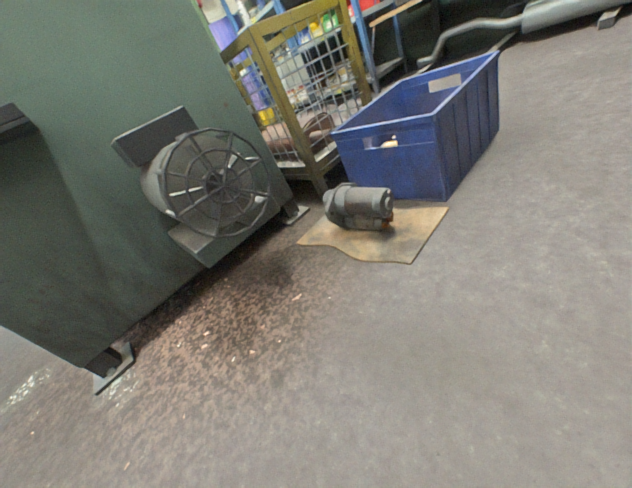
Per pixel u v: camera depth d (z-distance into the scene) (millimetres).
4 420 702
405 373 390
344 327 495
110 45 535
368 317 491
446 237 568
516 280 431
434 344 405
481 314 411
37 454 560
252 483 360
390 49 2172
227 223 524
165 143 496
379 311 491
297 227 875
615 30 1079
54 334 567
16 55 461
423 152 610
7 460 583
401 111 953
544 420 293
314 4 751
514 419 304
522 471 271
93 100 535
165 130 492
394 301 495
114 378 640
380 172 733
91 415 585
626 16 1152
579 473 256
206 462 406
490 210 577
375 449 334
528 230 497
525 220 518
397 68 2233
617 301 352
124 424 528
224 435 428
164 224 662
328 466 340
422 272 521
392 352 422
